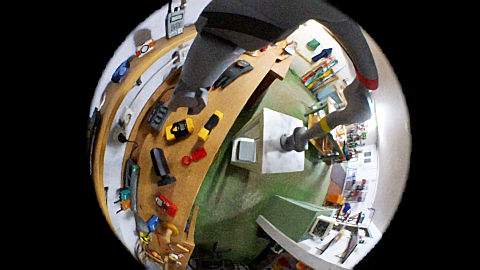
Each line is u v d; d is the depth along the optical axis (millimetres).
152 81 209
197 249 752
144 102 233
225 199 1191
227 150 1309
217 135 413
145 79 155
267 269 631
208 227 999
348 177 2972
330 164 2285
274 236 783
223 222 1103
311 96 2370
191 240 351
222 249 934
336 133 1193
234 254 963
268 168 467
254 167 554
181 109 365
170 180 254
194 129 380
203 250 791
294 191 1616
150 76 174
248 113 1497
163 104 305
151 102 277
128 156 193
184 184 330
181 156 345
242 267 797
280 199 1222
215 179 1194
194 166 360
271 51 772
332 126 199
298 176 1690
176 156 336
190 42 223
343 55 680
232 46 62
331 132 1092
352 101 93
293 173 1651
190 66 72
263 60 668
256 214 1300
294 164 531
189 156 349
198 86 111
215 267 394
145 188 231
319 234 432
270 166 472
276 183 1498
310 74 1934
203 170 371
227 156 1297
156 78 223
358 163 2615
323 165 2093
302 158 562
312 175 1861
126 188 122
